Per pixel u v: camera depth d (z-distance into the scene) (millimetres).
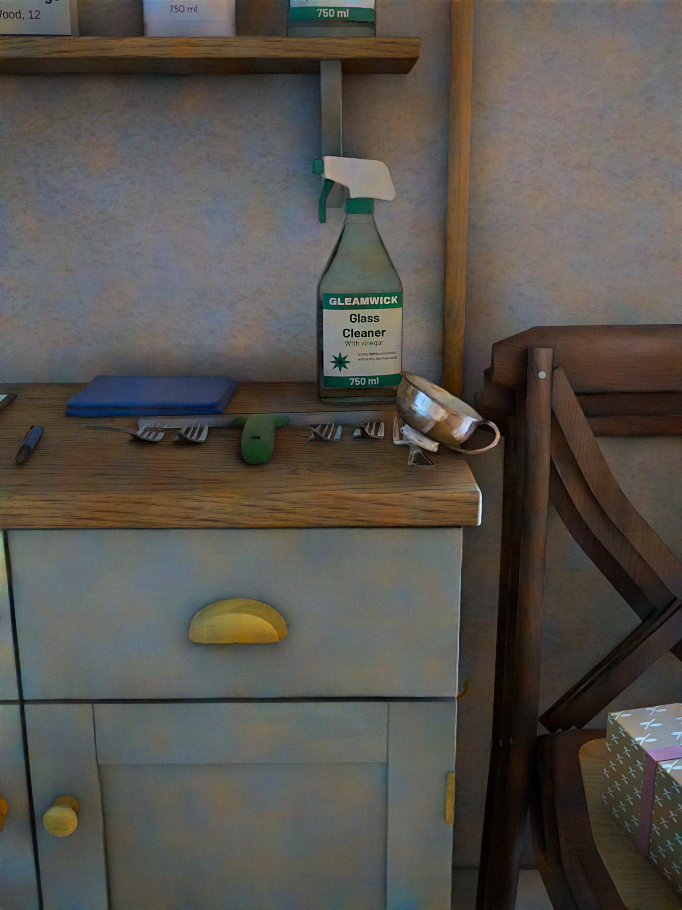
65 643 871
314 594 862
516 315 1261
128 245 1233
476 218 1229
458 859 1470
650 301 1258
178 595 861
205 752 901
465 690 1369
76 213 1222
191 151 1204
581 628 1375
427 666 881
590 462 1110
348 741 900
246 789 920
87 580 856
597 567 1273
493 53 1179
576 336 1104
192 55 1018
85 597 860
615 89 1192
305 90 1188
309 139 1202
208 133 1199
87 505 826
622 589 1278
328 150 1132
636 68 1186
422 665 881
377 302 1108
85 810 915
